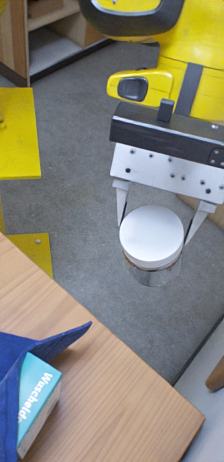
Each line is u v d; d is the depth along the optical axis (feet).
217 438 1.403
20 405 1.190
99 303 5.277
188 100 1.169
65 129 7.245
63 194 6.319
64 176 6.552
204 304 5.473
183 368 4.657
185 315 5.336
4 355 1.640
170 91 1.197
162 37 1.173
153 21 1.109
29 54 7.848
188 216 6.385
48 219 5.989
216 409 1.742
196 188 1.365
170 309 5.360
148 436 1.542
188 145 1.069
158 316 5.276
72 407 1.568
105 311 5.220
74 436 1.509
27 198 6.176
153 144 1.099
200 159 1.090
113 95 1.272
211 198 1.368
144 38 1.282
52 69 8.154
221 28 1.088
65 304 1.824
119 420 1.562
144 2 1.087
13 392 1.173
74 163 6.760
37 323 1.753
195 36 1.118
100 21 1.177
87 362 1.680
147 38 1.306
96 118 7.546
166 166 1.354
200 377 2.971
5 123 3.141
